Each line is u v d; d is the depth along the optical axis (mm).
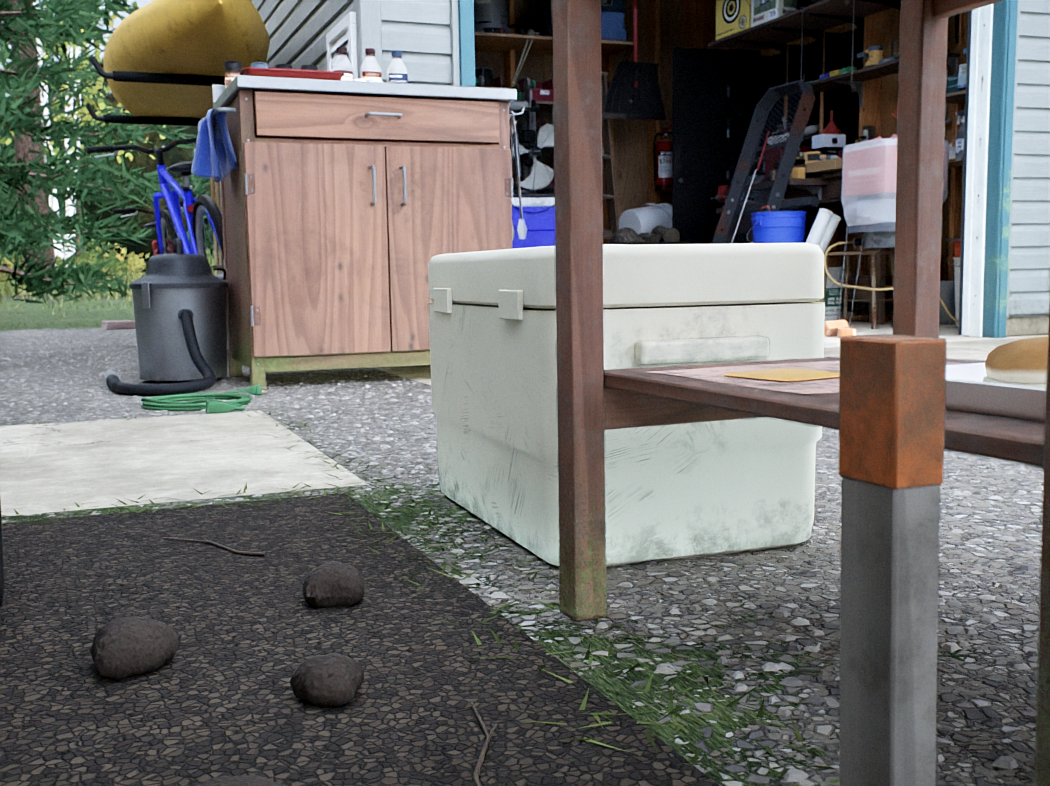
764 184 6977
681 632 1038
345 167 3363
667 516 1275
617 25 8273
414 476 1860
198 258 3597
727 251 1265
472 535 1434
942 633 1027
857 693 495
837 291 6531
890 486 466
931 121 1189
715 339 1248
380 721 844
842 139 7253
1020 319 5175
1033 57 5041
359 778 750
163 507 1647
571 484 1063
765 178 7180
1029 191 5106
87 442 2319
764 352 1266
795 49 7852
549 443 1230
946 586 1176
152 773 766
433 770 760
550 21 8241
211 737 822
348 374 3803
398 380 3556
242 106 3259
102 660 932
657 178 8808
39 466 2032
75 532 1496
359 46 3965
